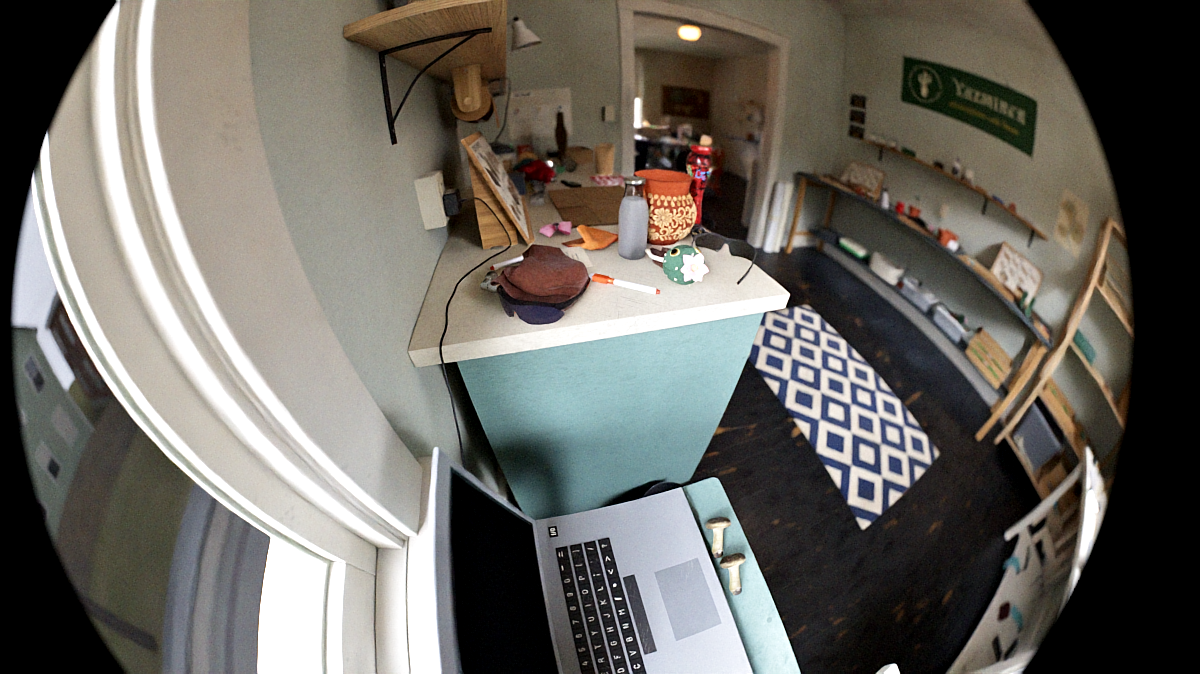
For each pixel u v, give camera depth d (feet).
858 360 5.168
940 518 2.184
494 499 1.025
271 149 0.525
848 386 4.681
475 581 0.675
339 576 0.713
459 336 1.600
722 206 13.193
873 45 4.079
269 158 0.525
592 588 1.045
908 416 3.838
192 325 0.323
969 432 3.020
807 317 6.419
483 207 2.250
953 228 4.099
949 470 2.697
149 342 0.248
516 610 0.766
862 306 6.743
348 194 1.011
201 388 0.376
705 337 1.973
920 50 2.627
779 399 4.710
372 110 1.152
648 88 19.005
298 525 0.615
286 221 0.641
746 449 4.075
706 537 1.211
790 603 2.269
